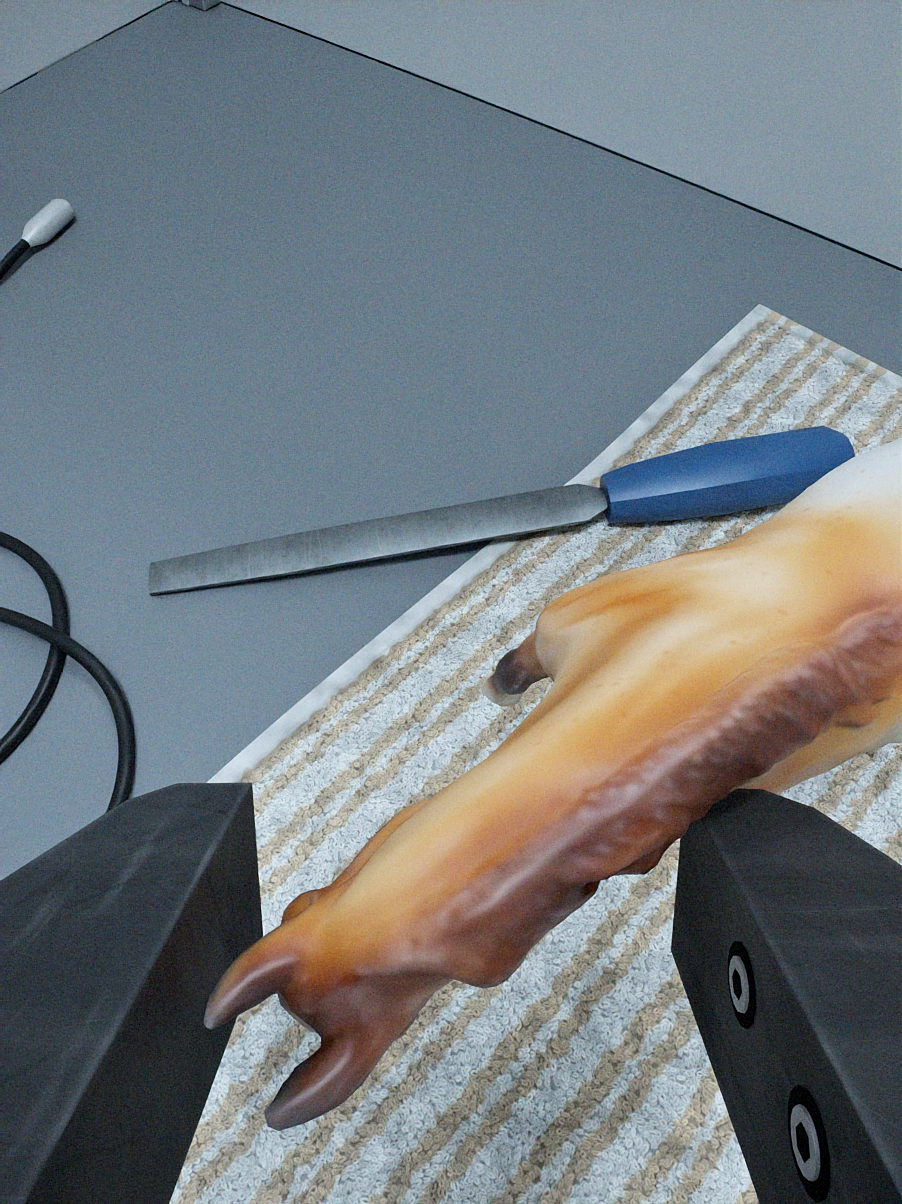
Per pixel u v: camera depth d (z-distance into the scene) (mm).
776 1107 73
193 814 100
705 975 96
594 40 467
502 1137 247
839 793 296
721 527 358
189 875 87
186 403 416
